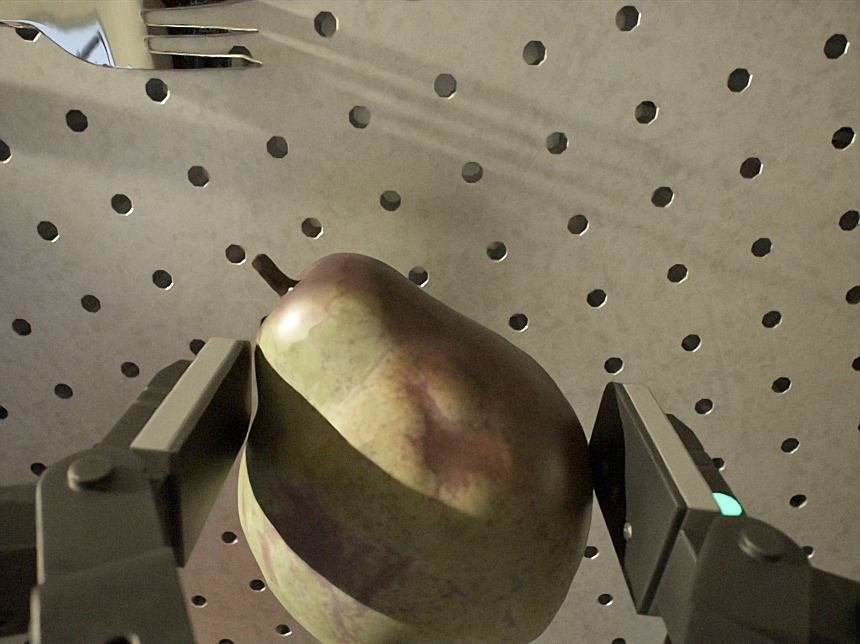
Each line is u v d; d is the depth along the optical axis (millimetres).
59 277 191
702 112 171
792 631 68
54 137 175
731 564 76
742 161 176
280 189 180
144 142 175
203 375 103
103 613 55
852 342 197
